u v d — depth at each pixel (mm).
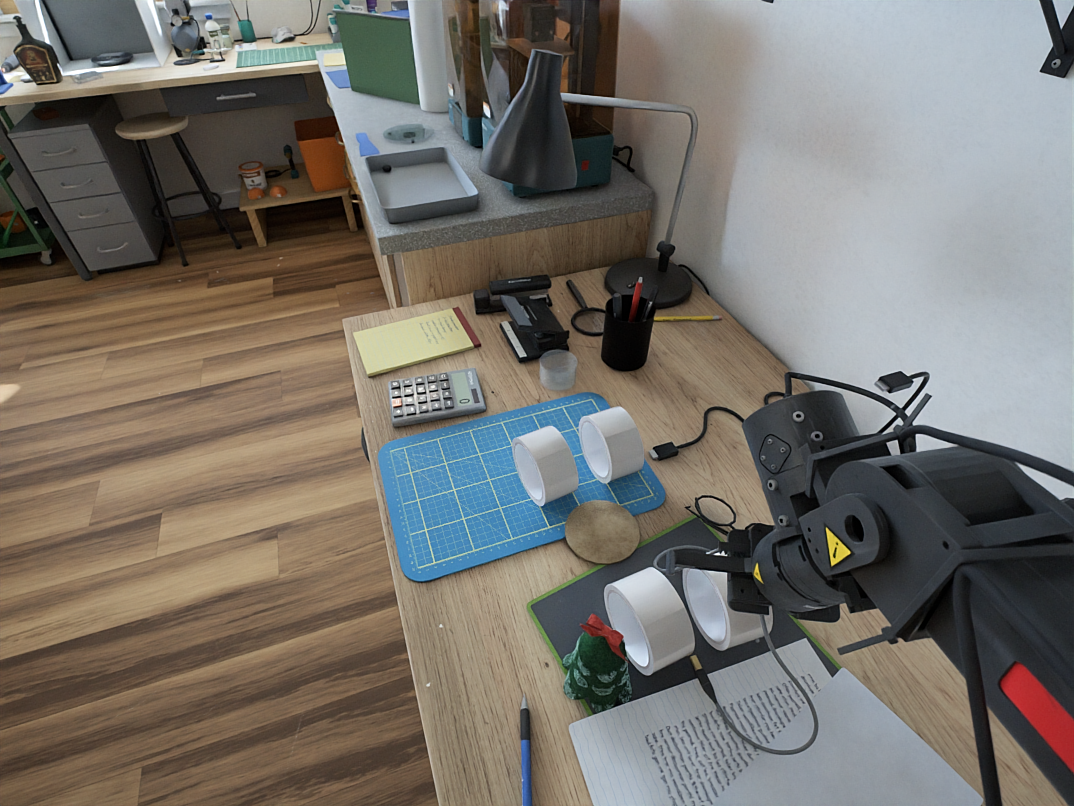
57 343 2238
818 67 768
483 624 629
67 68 2293
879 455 303
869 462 248
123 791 1129
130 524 1605
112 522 1610
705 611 624
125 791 1129
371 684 1283
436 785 517
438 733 549
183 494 1682
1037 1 519
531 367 955
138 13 2378
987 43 568
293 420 1909
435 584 665
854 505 249
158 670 1306
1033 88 540
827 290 849
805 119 810
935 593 211
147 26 2217
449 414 860
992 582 185
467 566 679
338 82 1877
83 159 2280
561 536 708
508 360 969
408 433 845
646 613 537
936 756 526
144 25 2195
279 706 1249
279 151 3049
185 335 2268
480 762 530
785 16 799
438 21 1482
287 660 1323
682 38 1027
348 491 1687
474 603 648
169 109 2258
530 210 1149
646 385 920
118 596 1442
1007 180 582
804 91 800
